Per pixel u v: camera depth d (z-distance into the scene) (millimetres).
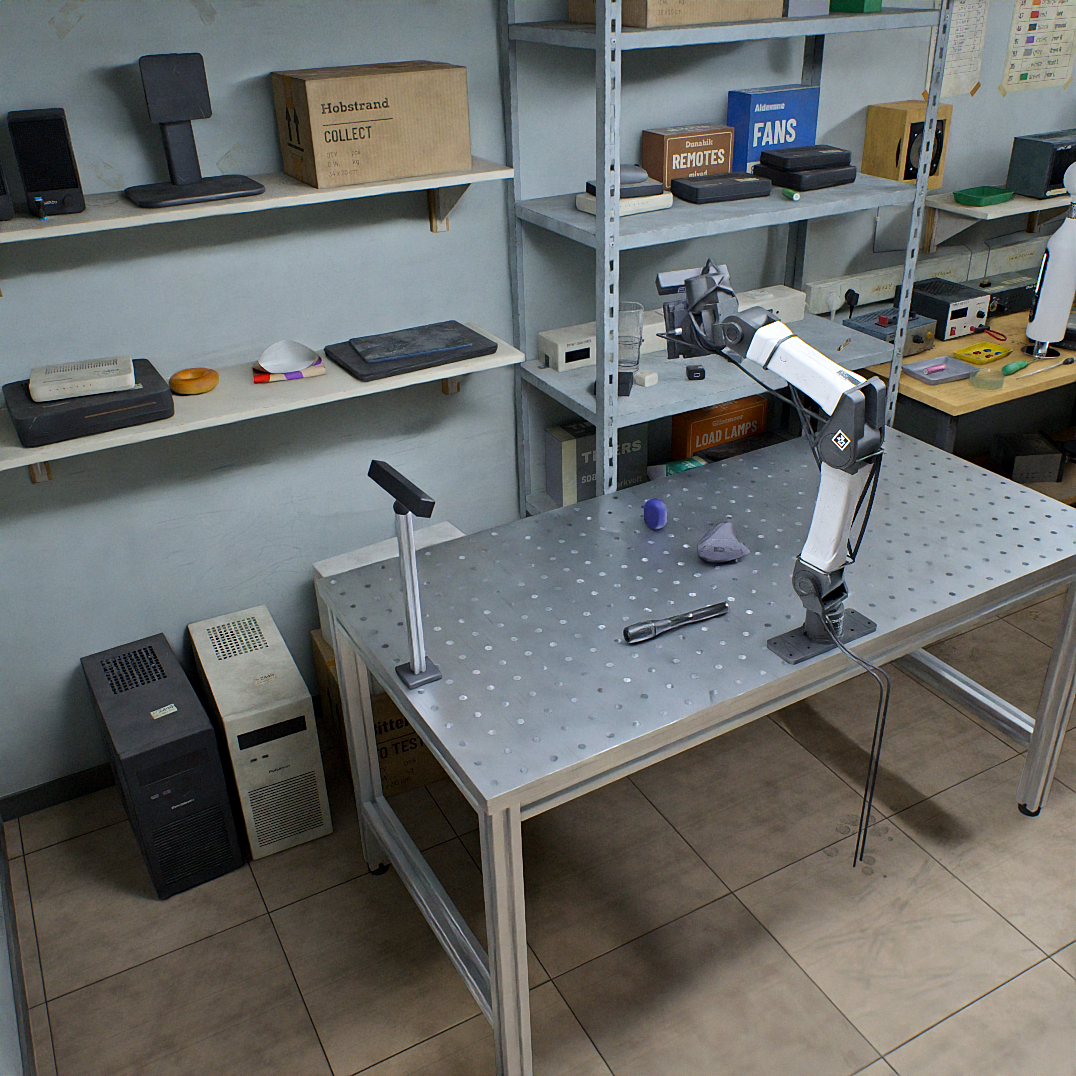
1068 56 3228
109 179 2116
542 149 2534
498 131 2463
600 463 2430
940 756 2699
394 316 2530
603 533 2201
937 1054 1982
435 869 2412
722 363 2662
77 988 2158
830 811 2539
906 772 2651
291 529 2633
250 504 2553
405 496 1579
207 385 2227
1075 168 2753
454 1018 2074
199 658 2459
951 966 2149
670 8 2098
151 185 2099
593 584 2027
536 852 2448
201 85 2005
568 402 2501
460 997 2116
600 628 1908
